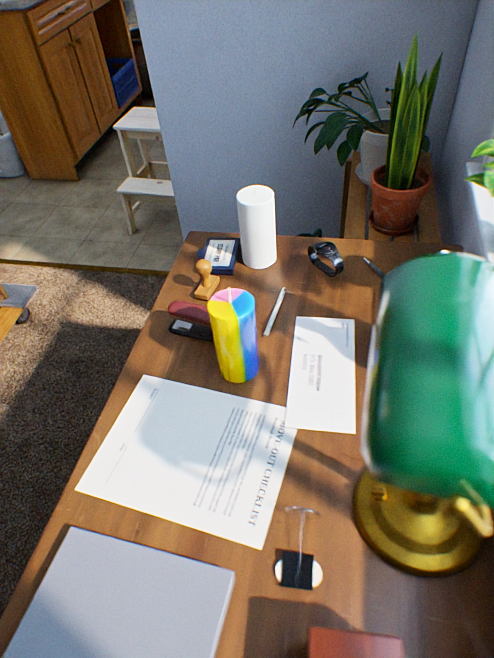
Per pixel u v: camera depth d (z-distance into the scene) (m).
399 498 0.602
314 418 0.727
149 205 2.638
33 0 2.296
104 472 0.695
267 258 0.977
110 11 3.240
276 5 1.268
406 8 1.216
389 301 0.446
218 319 0.688
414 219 1.175
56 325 2.037
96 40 2.890
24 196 2.818
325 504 0.637
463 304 0.403
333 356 0.810
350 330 0.849
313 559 0.582
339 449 0.691
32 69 2.459
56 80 2.549
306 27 1.289
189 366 0.823
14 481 1.537
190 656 0.513
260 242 0.944
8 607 0.583
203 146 1.596
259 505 0.642
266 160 1.586
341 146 1.166
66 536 0.613
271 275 0.974
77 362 1.879
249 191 0.917
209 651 0.515
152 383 0.802
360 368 0.790
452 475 0.325
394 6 1.218
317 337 0.843
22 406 1.742
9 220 2.644
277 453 0.693
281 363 0.811
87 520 0.649
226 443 0.712
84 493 0.677
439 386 0.349
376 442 0.352
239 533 0.619
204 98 1.481
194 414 0.752
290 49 1.335
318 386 0.769
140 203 2.483
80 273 2.265
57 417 1.697
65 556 0.596
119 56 3.438
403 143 1.008
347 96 1.392
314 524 0.620
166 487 0.671
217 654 0.532
